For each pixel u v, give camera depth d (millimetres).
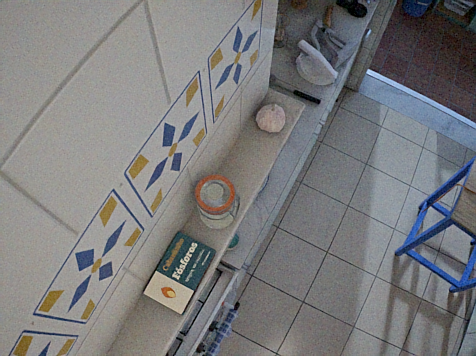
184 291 563
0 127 185
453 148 2579
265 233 2061
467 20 3031
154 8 267
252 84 611
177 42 325
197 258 584
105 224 357
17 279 255
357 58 2483
